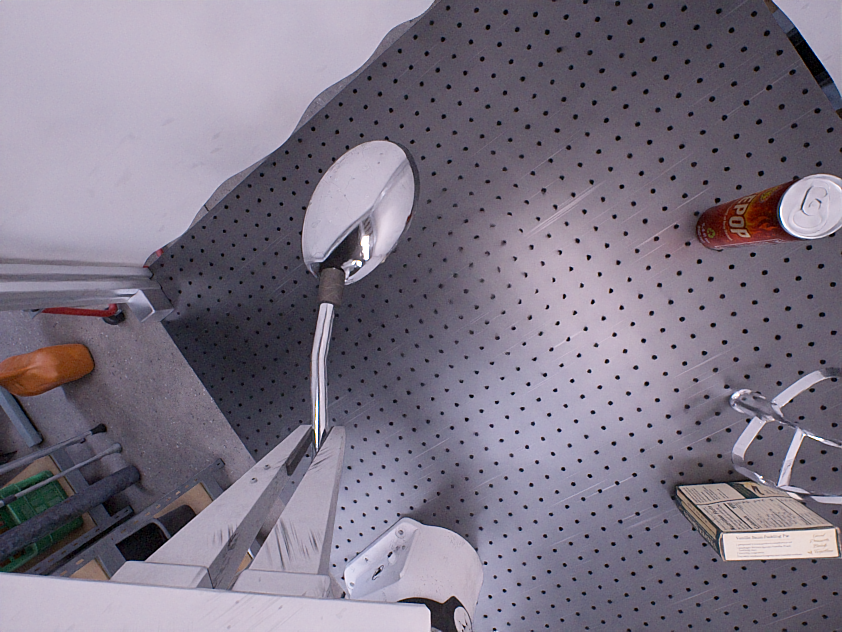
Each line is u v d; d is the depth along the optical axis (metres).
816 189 0.283
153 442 1.564
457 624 0.395
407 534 0.514
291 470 0.165
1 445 1.745
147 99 0.323
